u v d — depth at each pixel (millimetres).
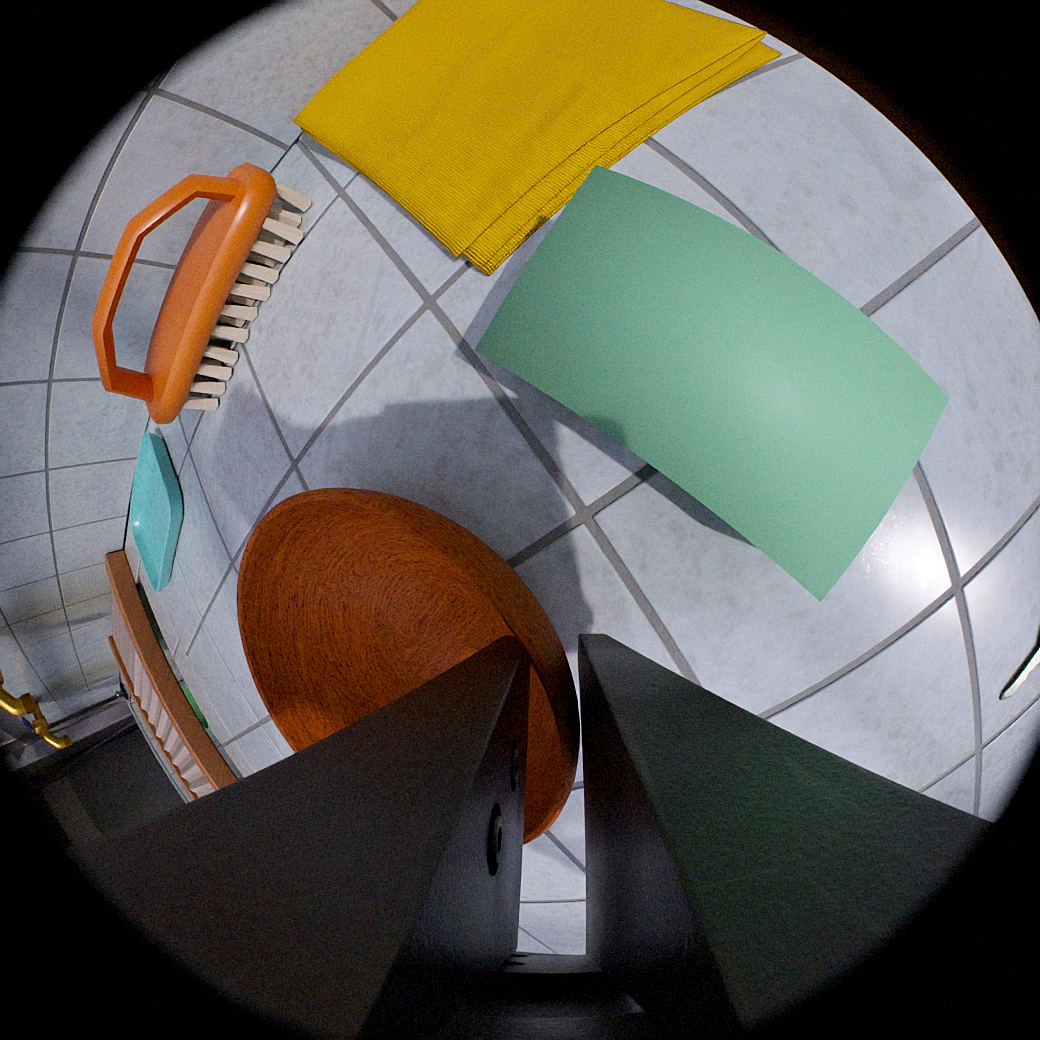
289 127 128
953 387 67
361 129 116
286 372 159
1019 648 60
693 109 78
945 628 77
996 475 63
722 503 73
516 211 105
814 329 59
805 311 59
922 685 81
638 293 72
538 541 127
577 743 77
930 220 55
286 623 130
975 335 59
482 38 88
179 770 400
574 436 116
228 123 101
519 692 67
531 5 75
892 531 84
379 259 131
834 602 94
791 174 74
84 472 211
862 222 68
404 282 129
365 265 134
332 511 106
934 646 79
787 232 80
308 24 70
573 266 75
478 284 119
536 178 98
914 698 83
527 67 88
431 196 112
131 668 386
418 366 132
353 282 137
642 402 76
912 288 67
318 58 94
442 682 54
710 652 111
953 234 53
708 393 71
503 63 91
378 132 114
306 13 62
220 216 114
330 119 113
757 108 69
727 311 66
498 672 60
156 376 150
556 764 92
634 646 120
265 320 161
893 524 83
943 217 52
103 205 84
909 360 51
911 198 56
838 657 95
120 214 97
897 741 86
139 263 134
